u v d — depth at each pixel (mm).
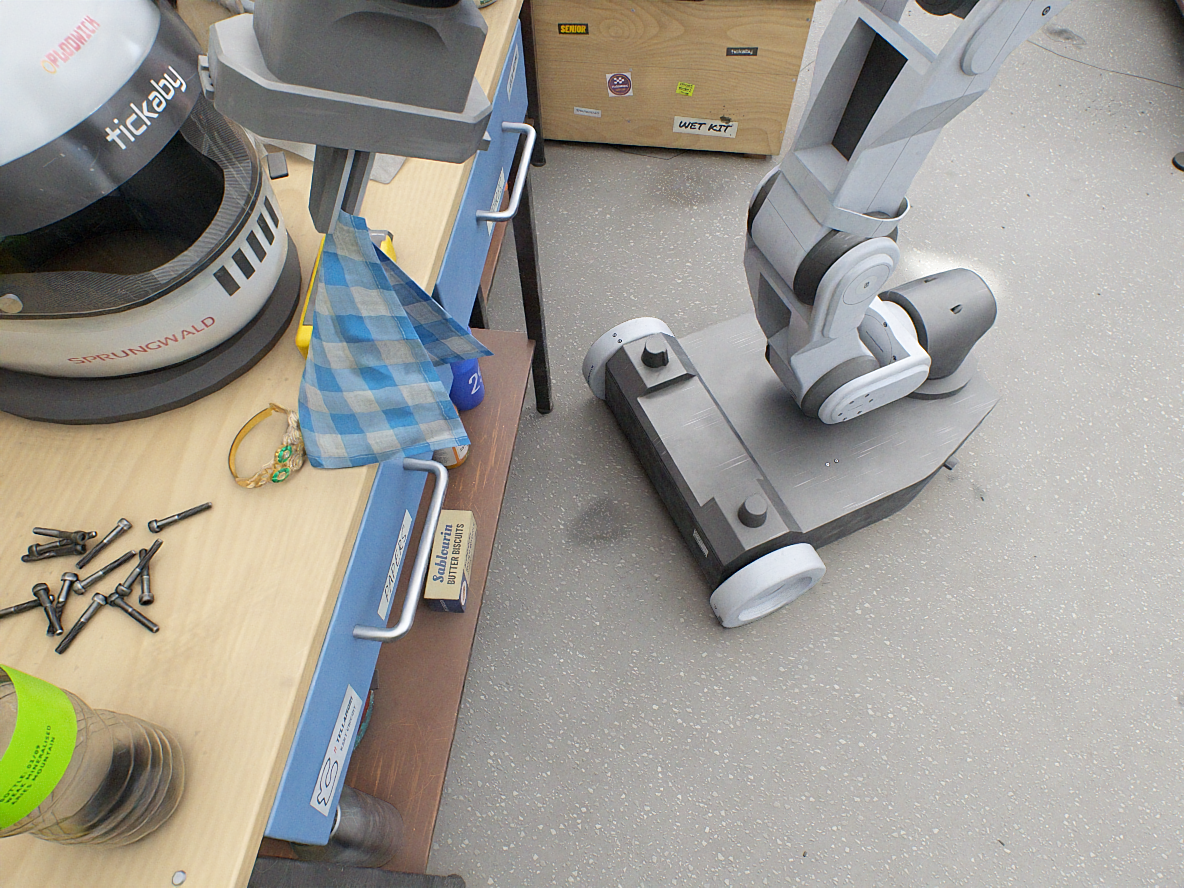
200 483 522
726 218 1868
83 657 461
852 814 1181
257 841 419
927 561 1396
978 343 1655
